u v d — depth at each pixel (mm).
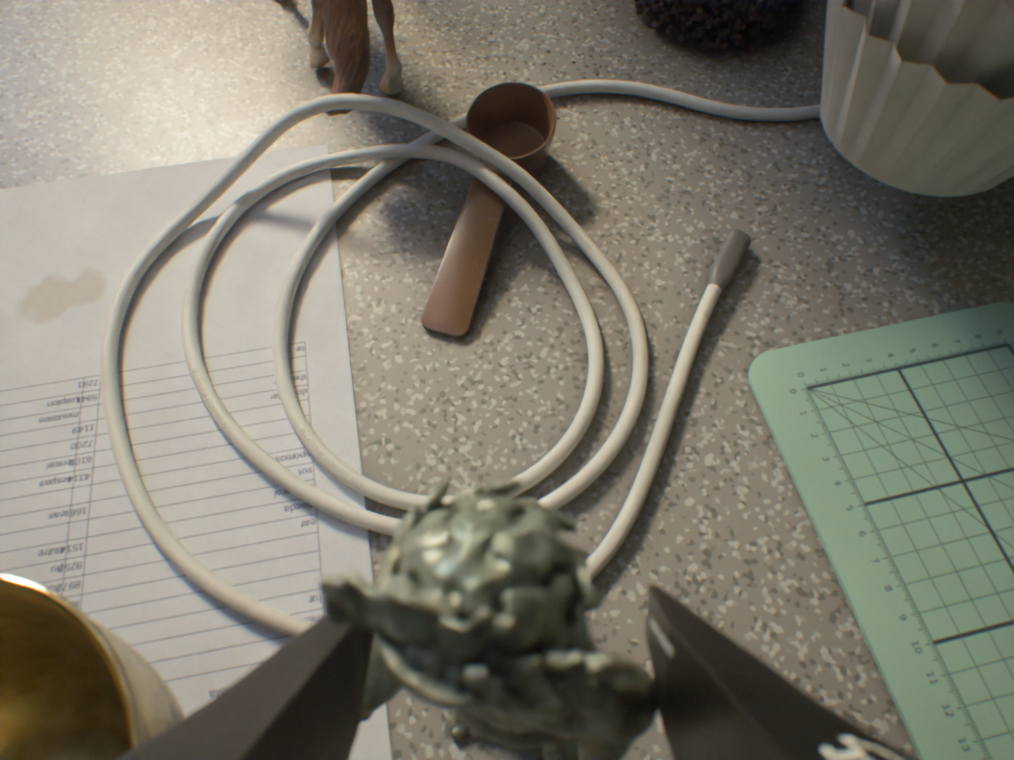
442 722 229
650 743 226
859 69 252
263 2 408
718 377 289
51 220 330
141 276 310
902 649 236
